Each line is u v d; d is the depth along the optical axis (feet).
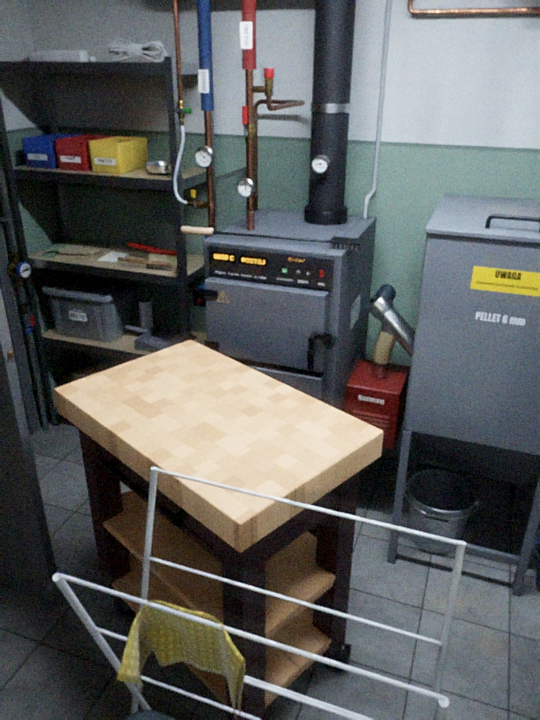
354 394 7.584
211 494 4.392
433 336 6.381
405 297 8.767
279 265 6.681
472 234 5.800
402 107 7.751
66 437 10.422
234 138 8.680
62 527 8.403
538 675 6.412
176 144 7.786
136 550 5.924
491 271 5.903
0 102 8.435
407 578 7.611
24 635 6.815
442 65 7.404
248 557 4.531
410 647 6.709
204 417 5.348
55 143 8.610
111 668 6.458
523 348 6.104
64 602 7.236
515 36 7.027
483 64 7.251
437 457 9.045
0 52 8.614
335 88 6.973
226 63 8.289
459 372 6.444
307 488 4.581
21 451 6.203
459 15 7.133
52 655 6.588
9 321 9.553
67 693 6.192
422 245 8.378
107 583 6.775
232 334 7.116
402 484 7.276
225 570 4.713
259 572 4.705
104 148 8.777
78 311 9.698
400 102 7.735
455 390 6.544
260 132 8.515
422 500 8.420
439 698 2.556
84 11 8.680
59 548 8.040
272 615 5.236
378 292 7.557
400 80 7.632
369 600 7.294
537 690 6.258
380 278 8.780
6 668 6.442
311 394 7.077
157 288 10.199
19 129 9.176
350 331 7.544
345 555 5.675
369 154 8.127
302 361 6.936
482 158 7.672
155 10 8.328
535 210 6.684
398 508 7.441
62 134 9.378
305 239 6.771
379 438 5.155
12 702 6.101
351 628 6.930
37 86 9.386
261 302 6.807
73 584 7.486
